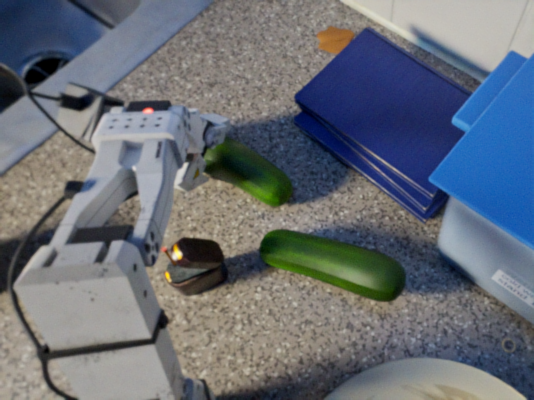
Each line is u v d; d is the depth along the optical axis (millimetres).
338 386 464
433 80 586
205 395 429
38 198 562
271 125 607
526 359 506
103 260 283
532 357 507
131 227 322
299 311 518
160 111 402
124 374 327
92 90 461
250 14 673
